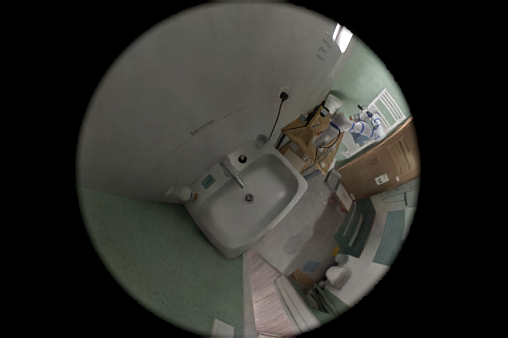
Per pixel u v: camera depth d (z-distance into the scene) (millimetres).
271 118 525
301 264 941
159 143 188
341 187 1340
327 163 625
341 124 381
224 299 162
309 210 1245
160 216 291
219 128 322
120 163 114
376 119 297
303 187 482
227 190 568
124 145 106
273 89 318
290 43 135
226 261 432
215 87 185
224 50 109
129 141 113
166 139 198
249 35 91
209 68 132
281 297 501
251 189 605
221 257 434
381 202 754
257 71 205
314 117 438
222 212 544
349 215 1199
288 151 1205
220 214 537
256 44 120
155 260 130
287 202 477
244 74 195
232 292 221
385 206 659
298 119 766
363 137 766
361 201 1256
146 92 84
